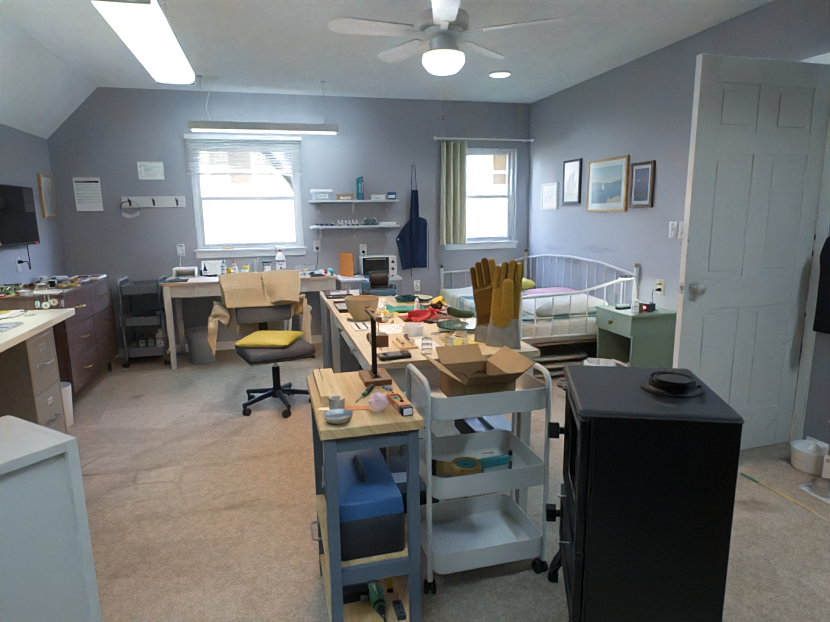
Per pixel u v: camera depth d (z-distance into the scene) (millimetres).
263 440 3272
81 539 1436
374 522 1586
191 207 5198
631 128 4293
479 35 3580
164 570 2082
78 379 3819
